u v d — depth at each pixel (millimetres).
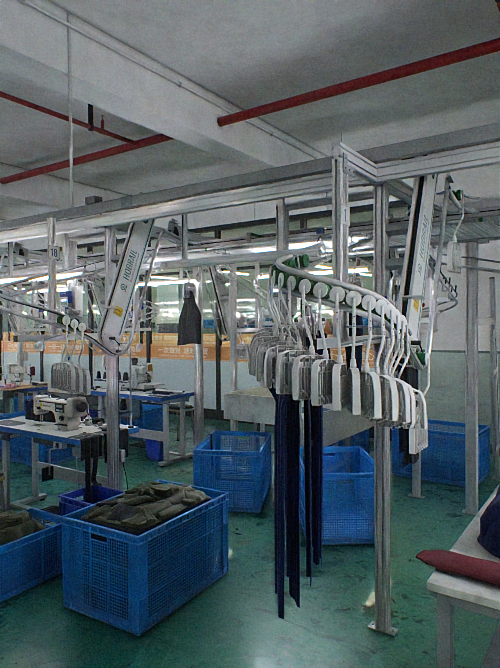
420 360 2398
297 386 1908
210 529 3200
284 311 3196
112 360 3824
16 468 5840
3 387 6773
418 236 2525
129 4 3817
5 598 3047
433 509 4468
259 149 5959
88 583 2864
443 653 1657
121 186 8853
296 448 2289
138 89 4466
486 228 3333
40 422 4377
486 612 1584
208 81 5031
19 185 7736
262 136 6007
